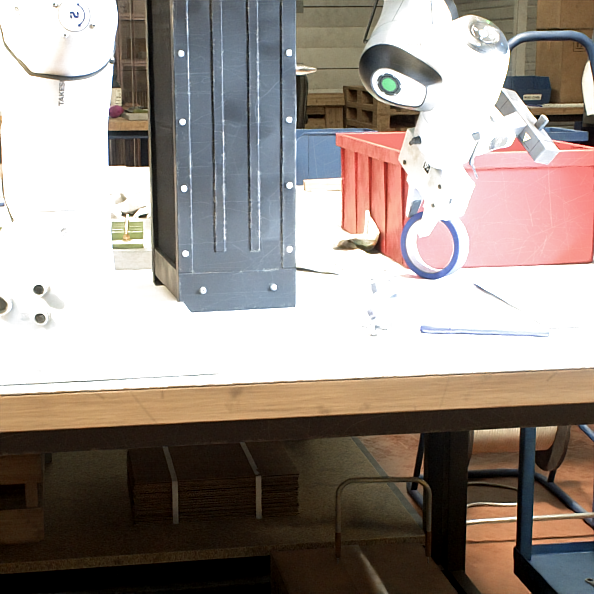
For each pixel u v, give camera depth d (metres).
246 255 1.617
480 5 10.075
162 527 2.793
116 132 5.982
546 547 2.548
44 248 1.346
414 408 1.314
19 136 1.329
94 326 1.366
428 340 1.454
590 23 7.181
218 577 2.957
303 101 6.147
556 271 1.894
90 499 2.972
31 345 1.333
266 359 1.371
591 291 1.712
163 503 2.802
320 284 1.806
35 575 2.629
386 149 1.988
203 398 1.278
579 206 1.934
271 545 2.688
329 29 10.912
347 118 10.828
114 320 1.393
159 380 1.287
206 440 1.345
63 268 1.341
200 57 1.554
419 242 1.908
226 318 1.582
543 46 7.453
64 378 1.279
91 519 2.845
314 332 1.500
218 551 2.673
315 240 2.082
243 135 1.585
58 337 1.355
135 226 2.037
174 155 1.581
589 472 3.668
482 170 1.899
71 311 1.351
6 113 1.332
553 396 1.335
